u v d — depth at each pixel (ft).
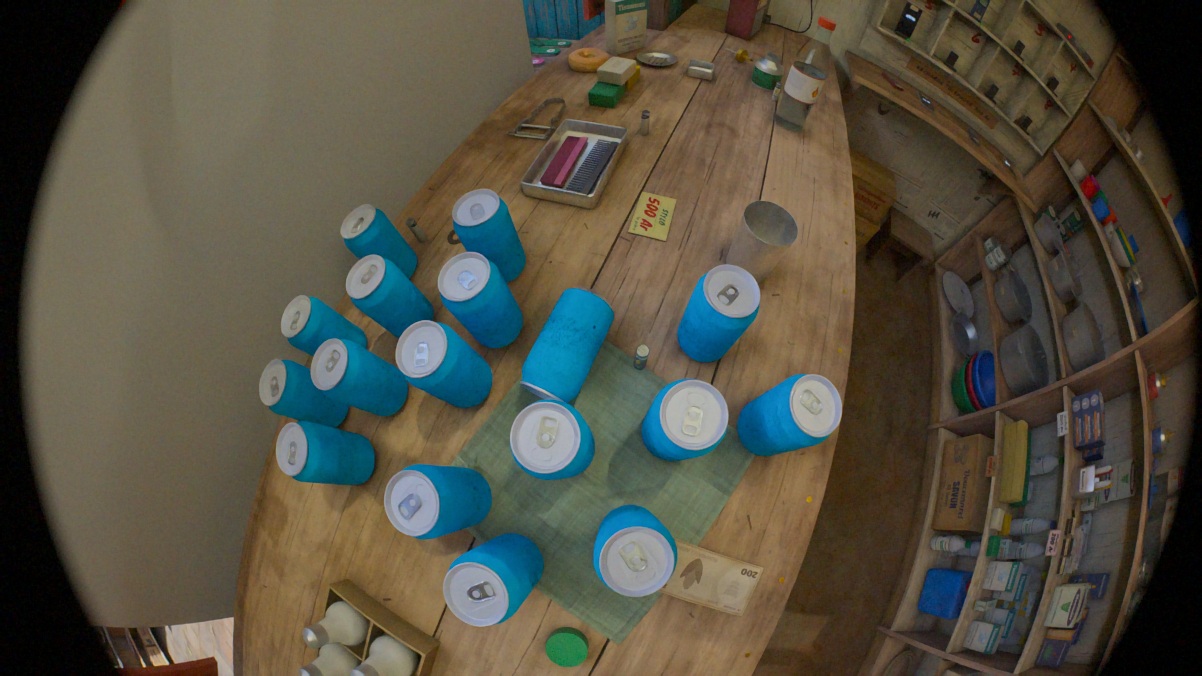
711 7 2.976
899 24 1.938
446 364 0.939
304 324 0.970
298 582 0.938
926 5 1.557
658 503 1.130
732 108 1.970
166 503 0.633
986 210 3.207
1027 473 1.964
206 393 0.948
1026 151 1.973
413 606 0.966
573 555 1.066
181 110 0.409
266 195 1.036
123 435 0.416
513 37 2.074
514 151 1.796
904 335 4.472
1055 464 1.620
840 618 3.020
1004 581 1.460
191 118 0.477
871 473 3.739
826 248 1.526
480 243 1.158
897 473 3.701
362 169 1.545
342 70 1.081
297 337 0.973
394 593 0.980
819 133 1.909
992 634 1.182
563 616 0.983
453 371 0.965
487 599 0.685
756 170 1.725
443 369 0.933
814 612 3.107
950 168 3.180
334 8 0.801
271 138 0.924
